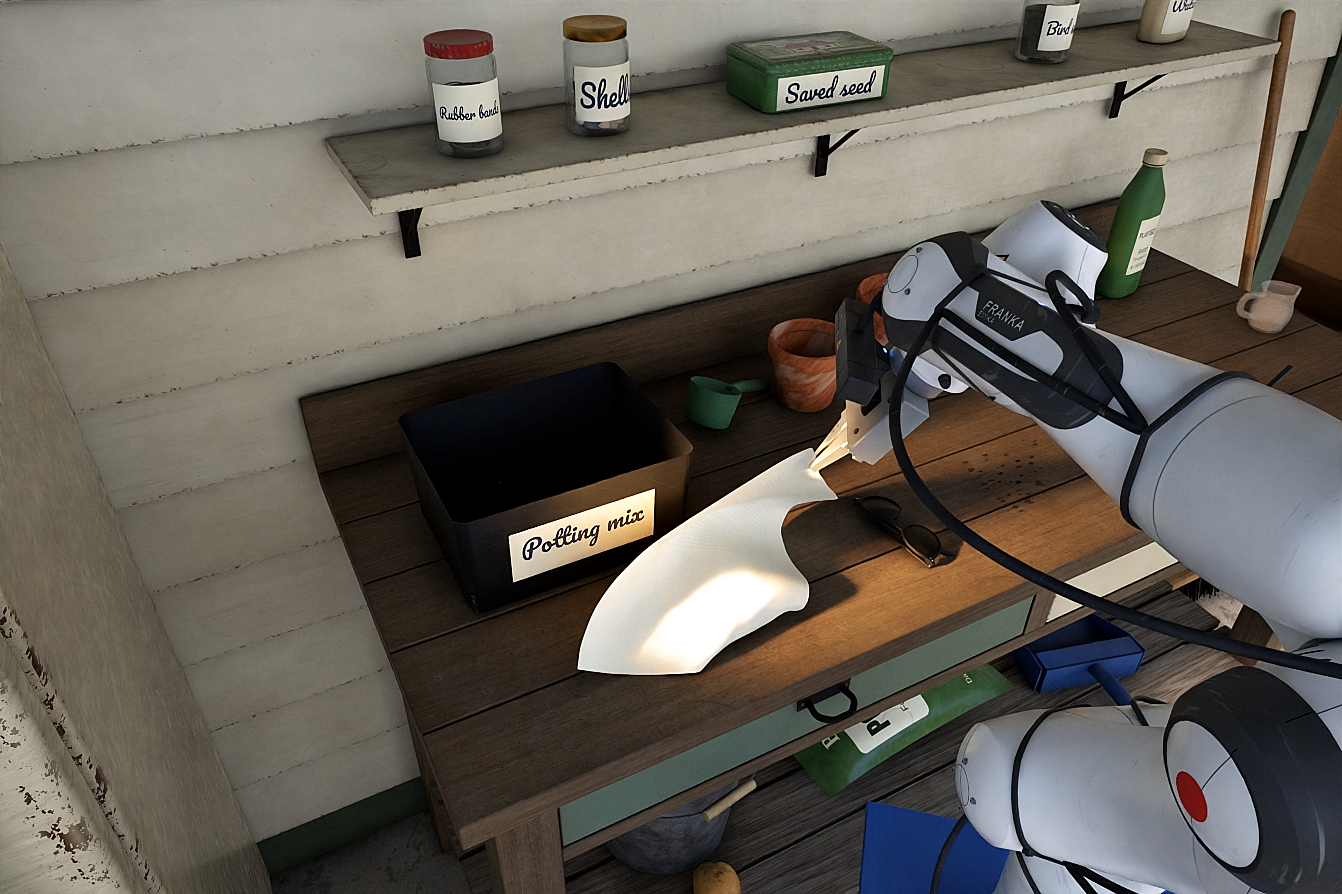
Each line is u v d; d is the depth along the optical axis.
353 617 1.544
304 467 1.362
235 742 1.561
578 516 1.099
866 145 1.538
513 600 1.128
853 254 1.643
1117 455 0.568
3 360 0.828
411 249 1.249
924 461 1.365
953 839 0.875
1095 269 0.781
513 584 1.113
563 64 1.225
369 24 1.101
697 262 1.486
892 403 0.583
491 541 1.057
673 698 1.023
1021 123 1.672
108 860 0.691
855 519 1.262
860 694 1.213
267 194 1.143
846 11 1.382
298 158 1.141
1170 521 0.534
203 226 1.126
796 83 1.202
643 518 1.154
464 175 1.037
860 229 1.608
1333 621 0.463
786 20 1.344
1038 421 0.617
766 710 1.042
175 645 1.405
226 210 1.130
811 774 1.627
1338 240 3.410
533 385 1.259
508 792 0.930
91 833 0.670
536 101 1.244
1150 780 0.638
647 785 1.092
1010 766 0.730
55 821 0.639
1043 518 1.266
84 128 1.018
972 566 1.191
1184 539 0.526
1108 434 0.571
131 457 1.231
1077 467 1.356
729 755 1.141
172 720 1.136
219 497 1.323
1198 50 1.487
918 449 1.388
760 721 1.134
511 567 1.095
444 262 1.296
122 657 0.951
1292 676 0.455
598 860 1.561
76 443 1.060
